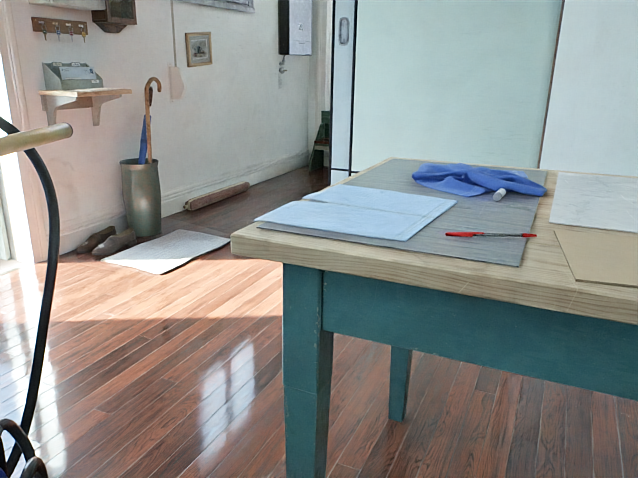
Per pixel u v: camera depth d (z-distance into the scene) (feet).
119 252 9.793
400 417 5.248
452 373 6.103
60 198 9.547
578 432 5.161
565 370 2.352
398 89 9.408
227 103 13.723
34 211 9.039
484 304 2.418
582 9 7.902
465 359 2.531
